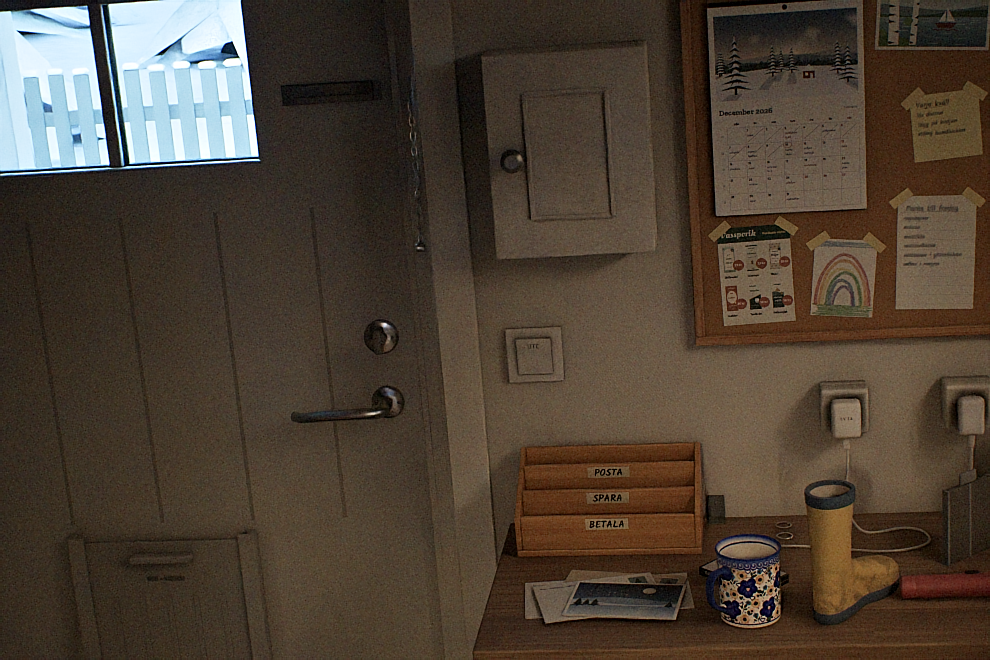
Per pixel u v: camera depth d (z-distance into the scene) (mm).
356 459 2657
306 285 2587
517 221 2325
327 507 2686
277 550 2717
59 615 2798
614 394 2459
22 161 4003
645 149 2276
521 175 2306
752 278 2375
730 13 2270
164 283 2614
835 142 2301
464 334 2448
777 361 2416
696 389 2442
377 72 2483
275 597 2741
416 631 2728
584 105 2270
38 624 2807
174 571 2730
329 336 2606
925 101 2279
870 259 2347
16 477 2737
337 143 2520
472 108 2368
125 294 2627
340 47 2479
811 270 2362
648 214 2300
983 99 2269
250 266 2590
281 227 2566
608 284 2415
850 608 2133
